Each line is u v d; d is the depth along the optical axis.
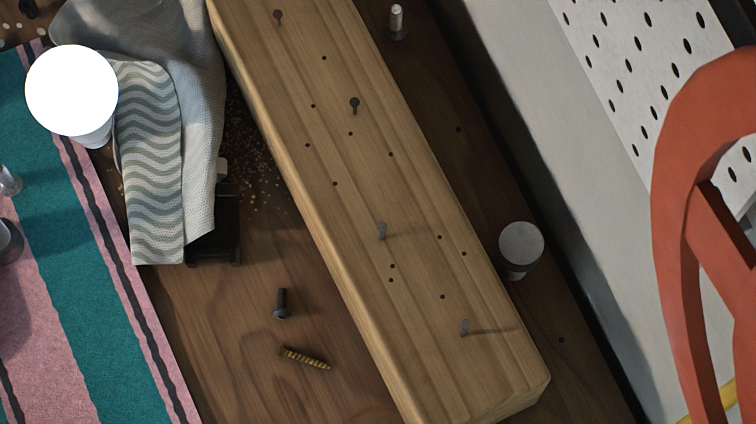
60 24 1.075
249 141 1.084
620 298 0.970
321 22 1.014
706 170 0.323
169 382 1.030
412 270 0.964
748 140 0.587
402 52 1.104
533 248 0.993
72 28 1.082
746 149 0.598
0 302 1.045
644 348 0.964
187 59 1.076
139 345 1.037
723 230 0.324
